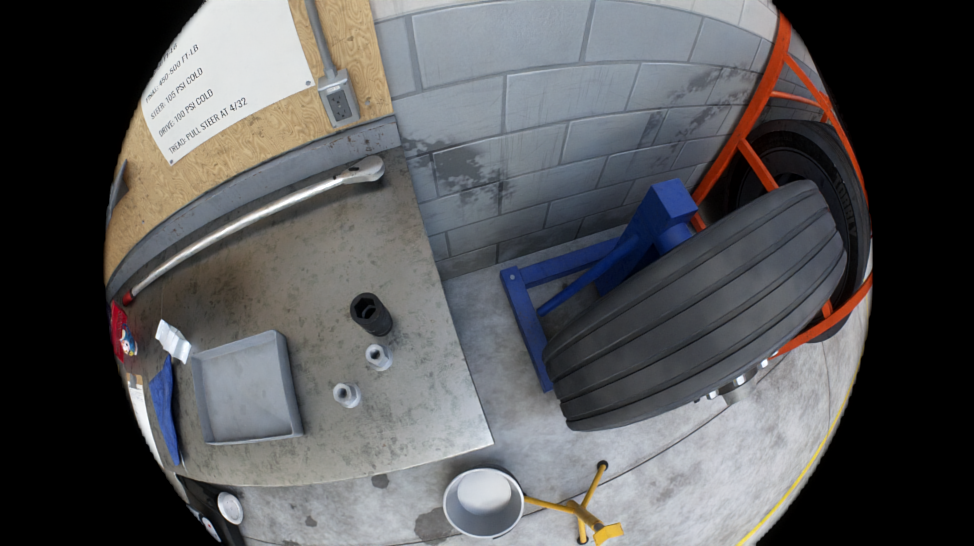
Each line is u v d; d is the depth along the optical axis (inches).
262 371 22.51
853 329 55.49
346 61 22.04
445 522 46.18
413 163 36.13
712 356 18.51
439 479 49.58
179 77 13.84
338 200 29.15
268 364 22.78
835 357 53.27
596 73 32.15
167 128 16.86
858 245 24.91
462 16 22.75
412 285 25.81
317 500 46.27
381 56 23.76
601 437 52.33
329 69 21.12
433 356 23.61
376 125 28.77
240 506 41.92
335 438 20.89
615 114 38.96
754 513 39.75
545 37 26.69
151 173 18.93
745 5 22.39
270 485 18.66
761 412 51.30
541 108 34.84
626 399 23.16
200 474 17.48
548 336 60.01
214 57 15.12
